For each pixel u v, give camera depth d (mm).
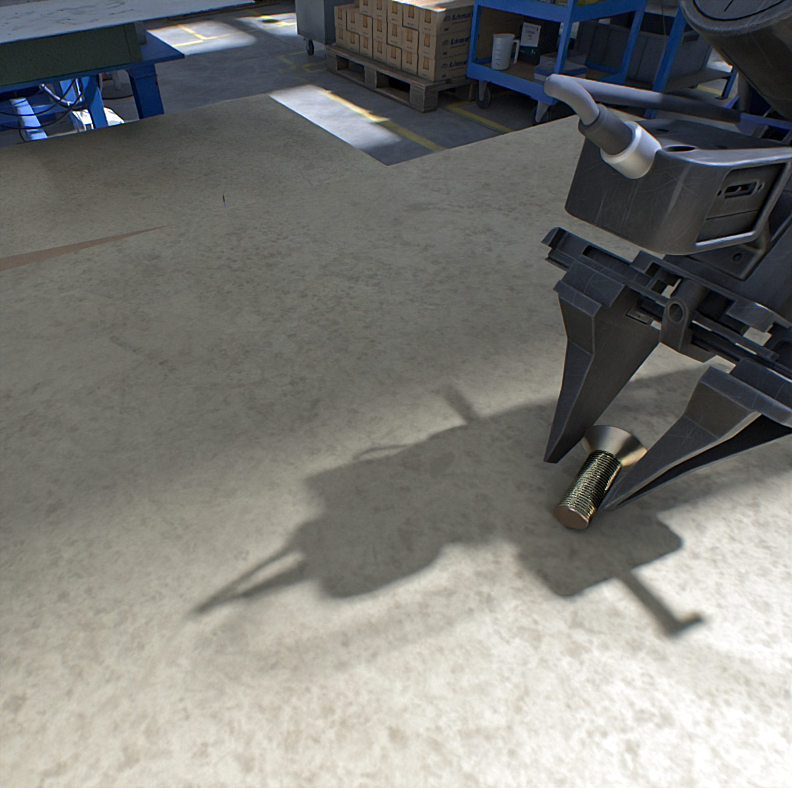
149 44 1394
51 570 273
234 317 413
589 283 258
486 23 3239
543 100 2905
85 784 208
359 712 221
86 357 389
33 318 427
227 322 410
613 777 201
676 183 159
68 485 310
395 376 358
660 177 162
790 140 200
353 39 3827
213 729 219
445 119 3285
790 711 213
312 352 380
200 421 339
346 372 363
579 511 261
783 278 206
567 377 275
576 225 482
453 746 211
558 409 280
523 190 534
